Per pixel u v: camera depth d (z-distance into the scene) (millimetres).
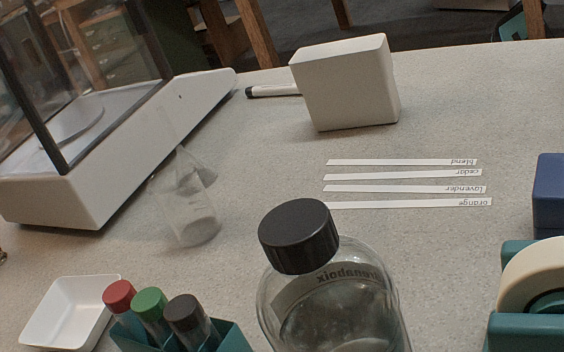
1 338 419
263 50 2358
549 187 288
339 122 527
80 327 399
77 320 408
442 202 389
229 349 283
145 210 528
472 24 2660
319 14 3672
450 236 357
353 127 529
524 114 449
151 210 524
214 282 399
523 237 330
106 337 382
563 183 286
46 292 460
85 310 417
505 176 388
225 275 402
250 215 459
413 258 352
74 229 545
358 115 516
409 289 330
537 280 199
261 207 464
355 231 396
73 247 514
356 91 500
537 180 297
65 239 533
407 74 593
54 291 423
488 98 492
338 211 423
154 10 2776
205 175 547
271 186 488
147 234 488
